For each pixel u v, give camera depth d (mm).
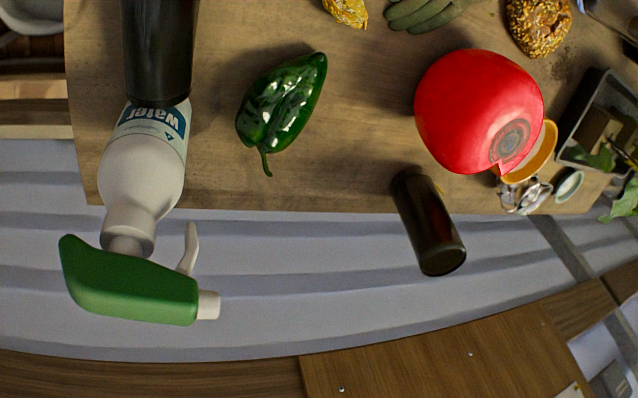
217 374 325
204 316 175
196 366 324
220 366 333
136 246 179
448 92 297
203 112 331
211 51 289
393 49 334
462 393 360
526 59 379
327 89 351
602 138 427
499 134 291
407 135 424
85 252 153
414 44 335
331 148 408
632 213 564
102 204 371
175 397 289
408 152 445
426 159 463
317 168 425
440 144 319
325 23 299
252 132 298
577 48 380
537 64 388
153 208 205
